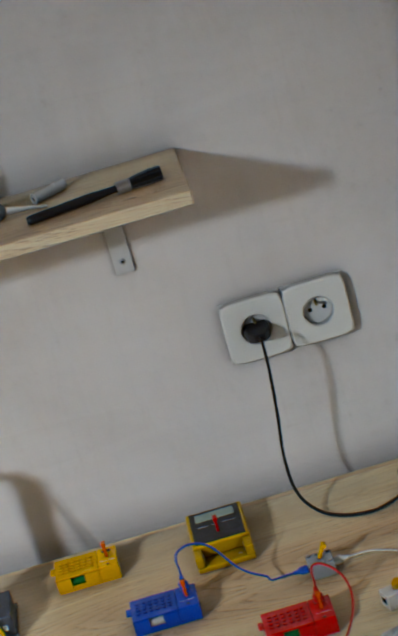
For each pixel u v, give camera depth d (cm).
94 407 244.2
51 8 226.1
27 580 245.1
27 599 240.2
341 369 246.4
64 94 229.9
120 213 215.0
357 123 235.4
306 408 247.7
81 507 248.8
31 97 229.6
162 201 215.1
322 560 225.0
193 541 237.2
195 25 228.9
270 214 238.1
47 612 235.7
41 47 227.6
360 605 217.2
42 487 247.2
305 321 241.9
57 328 240.0
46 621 233.6
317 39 231.2
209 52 230.2
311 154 236.1
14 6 225.5
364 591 219.9
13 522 248.4
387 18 231.3
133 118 231.9
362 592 219.8
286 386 246.3
